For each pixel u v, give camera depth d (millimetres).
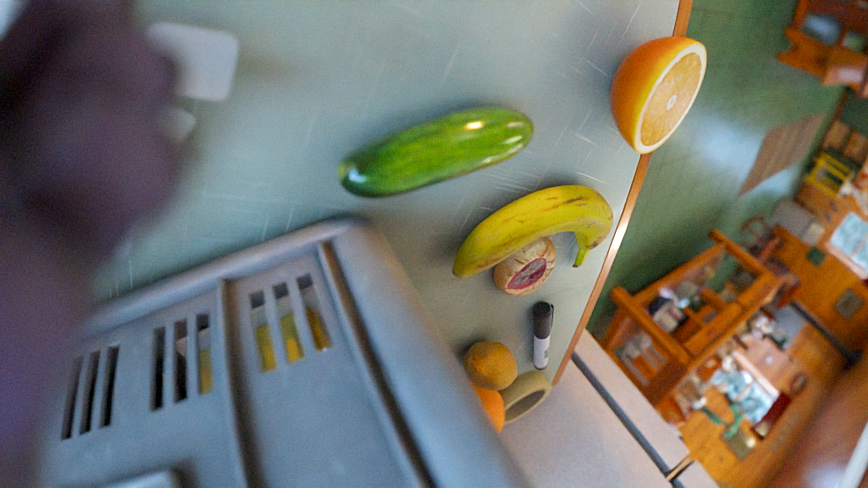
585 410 562
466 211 228
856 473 1685
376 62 148
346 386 116
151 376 118
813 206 4929
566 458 504
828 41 2367
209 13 107
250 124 140
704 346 2329
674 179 2236
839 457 2234
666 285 2842
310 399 113
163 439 99
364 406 111
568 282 351
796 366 4508
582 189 237
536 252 265
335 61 140
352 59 143
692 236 3092
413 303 135
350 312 139
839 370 4256
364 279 143
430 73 163
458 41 158
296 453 99
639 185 306
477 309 304
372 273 145
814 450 2910
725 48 1662
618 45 199
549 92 199
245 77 127
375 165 152
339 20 130
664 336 2438
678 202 2481
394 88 160
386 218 204
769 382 4379
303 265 159
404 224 212
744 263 3030
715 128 2121
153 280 157
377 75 152
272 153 152
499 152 169
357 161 152
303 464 97
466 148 161
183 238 153
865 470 1654
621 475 473
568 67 194
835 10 1469
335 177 174
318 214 182
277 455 98
